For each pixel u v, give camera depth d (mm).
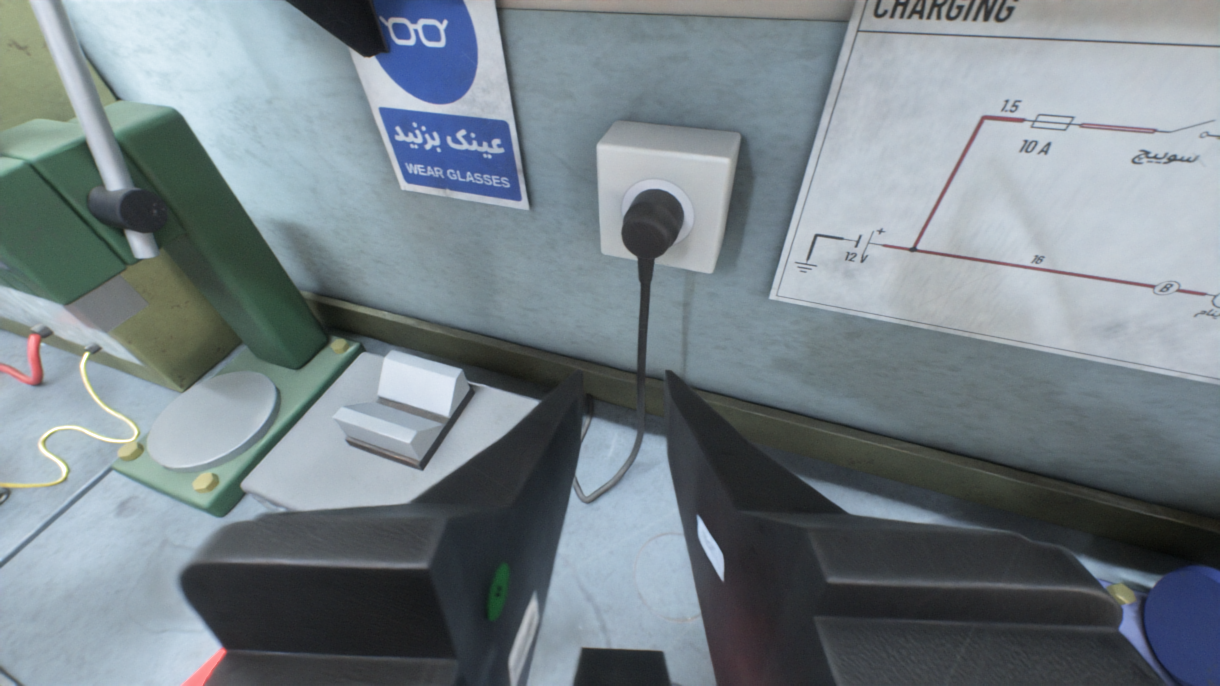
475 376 580
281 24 364
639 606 399
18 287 351
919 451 429
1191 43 206
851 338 384
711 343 443
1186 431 339
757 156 309
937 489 451
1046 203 267
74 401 609
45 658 394
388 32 332
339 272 578
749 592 68
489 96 339
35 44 425
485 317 538
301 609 52
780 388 453
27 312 590
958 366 367
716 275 387
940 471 432
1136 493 393
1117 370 326
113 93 490
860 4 235
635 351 489
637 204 293
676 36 277
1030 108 240
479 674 64
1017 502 425
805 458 485
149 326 557
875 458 450
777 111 287
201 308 606
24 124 355
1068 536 421
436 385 432
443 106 358
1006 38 225
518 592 79
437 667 55
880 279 334
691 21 270
